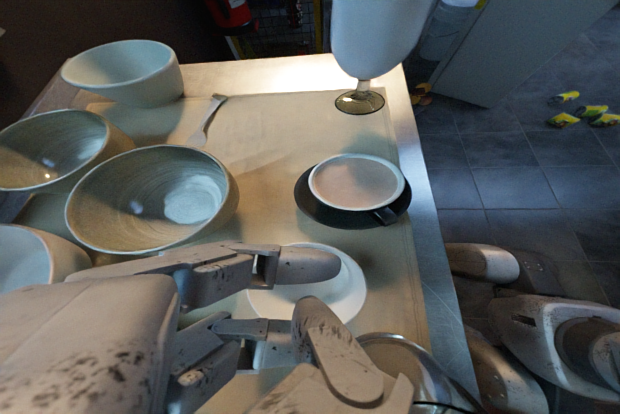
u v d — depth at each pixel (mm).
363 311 185
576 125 1167
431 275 192
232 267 77
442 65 1171
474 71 1113
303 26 984
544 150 1124
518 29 879
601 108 1116
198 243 226
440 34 1314
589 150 1099
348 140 263
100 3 413
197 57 718
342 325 72
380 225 198
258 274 103
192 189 244
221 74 344
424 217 215
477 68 1093
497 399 273
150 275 54
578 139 1131
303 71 327
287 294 184
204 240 227
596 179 1033
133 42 298
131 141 248
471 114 1267
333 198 178
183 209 235
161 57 310
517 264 315
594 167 1059
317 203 222
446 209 1044
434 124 1263
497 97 1172
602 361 197
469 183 1088
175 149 204
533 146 1140
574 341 221
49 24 336
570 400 245
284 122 286
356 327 181
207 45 779
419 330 176
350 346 62
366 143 259
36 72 321
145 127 309
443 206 1051
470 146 1177
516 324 269
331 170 190
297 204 215
